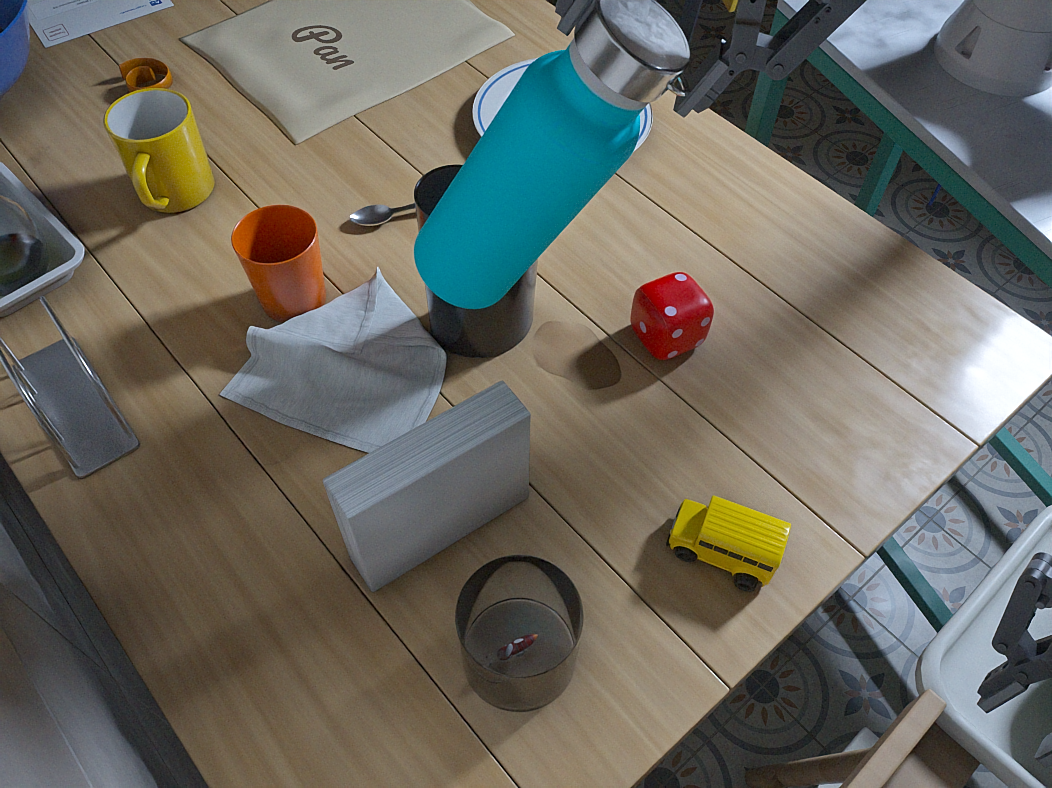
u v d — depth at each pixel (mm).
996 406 793
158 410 777
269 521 718
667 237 905
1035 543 703
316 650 659
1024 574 473
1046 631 672
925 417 785
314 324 819
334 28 1099
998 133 1010
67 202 921
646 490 739
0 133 981
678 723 633
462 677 649
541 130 455
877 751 592
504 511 723
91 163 955
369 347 818
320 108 1003
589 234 906
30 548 786
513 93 471
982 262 1924
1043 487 1456
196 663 652
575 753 620
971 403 794
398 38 1090
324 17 1112
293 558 700
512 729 629
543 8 1132
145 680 645
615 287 866
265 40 1081
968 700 642
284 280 777
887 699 1390
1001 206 954
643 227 913
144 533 710
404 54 1071
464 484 647
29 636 557
